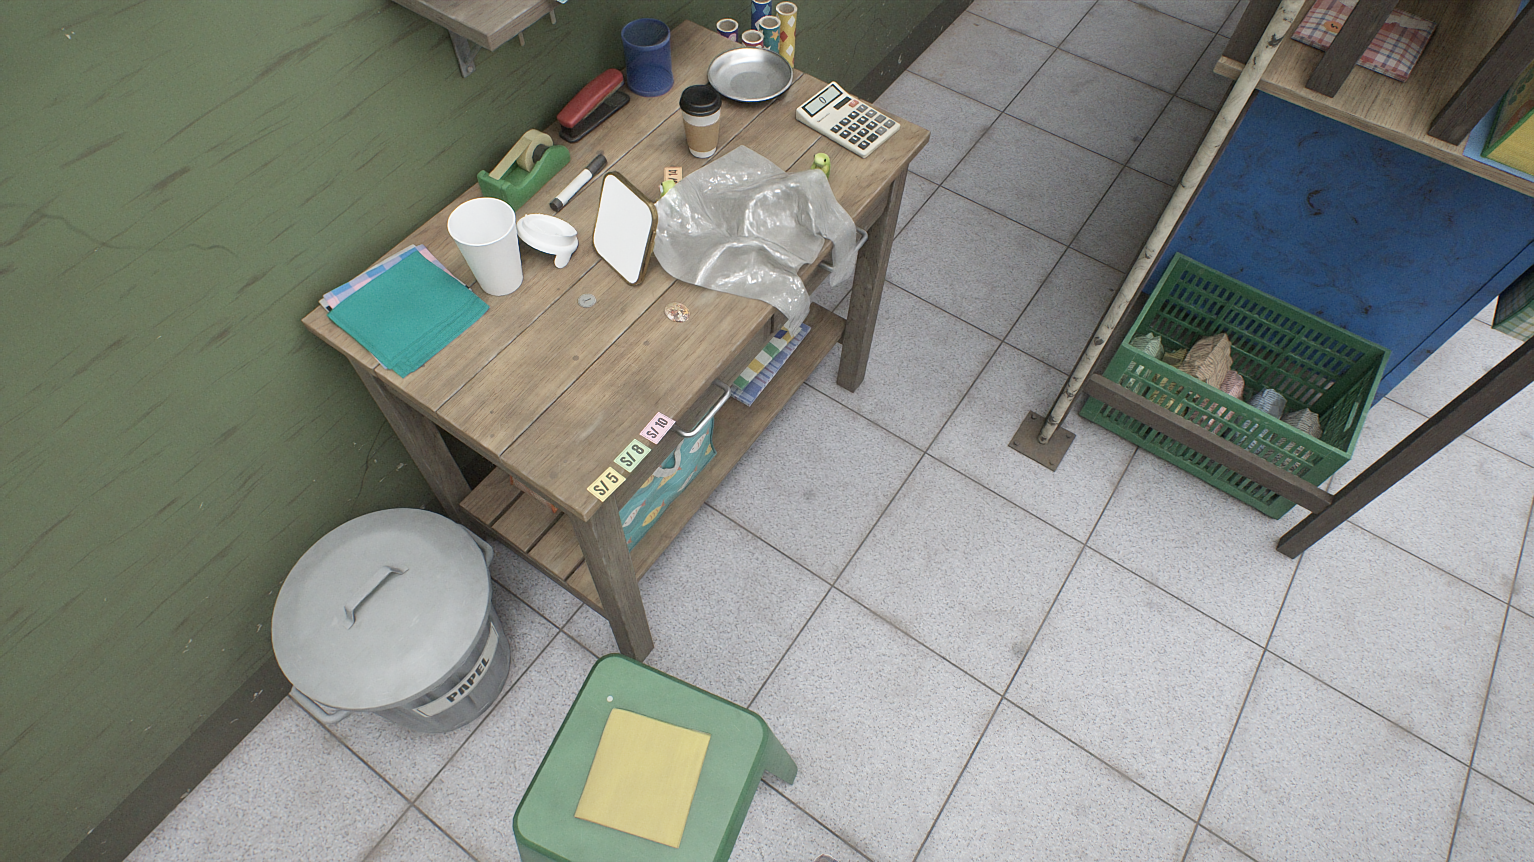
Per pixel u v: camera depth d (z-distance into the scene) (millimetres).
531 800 1176
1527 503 1981
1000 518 1924
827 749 1653
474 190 1382
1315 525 1781
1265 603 1835
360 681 1324
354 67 1117
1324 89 1197
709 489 1719
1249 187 1817
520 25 1048
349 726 1651
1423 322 1803
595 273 1297
